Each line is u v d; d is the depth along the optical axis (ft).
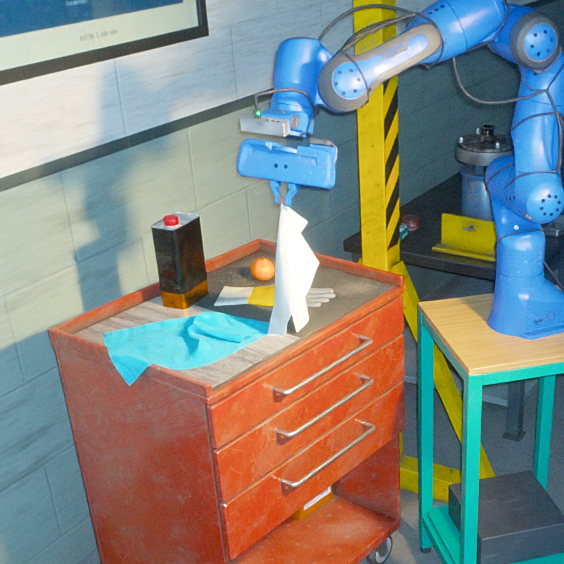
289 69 6.218
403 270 9.114
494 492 8.809
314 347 7.018
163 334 6.945
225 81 8.837
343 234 11.303
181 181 8.633
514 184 6.974
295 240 6.611
